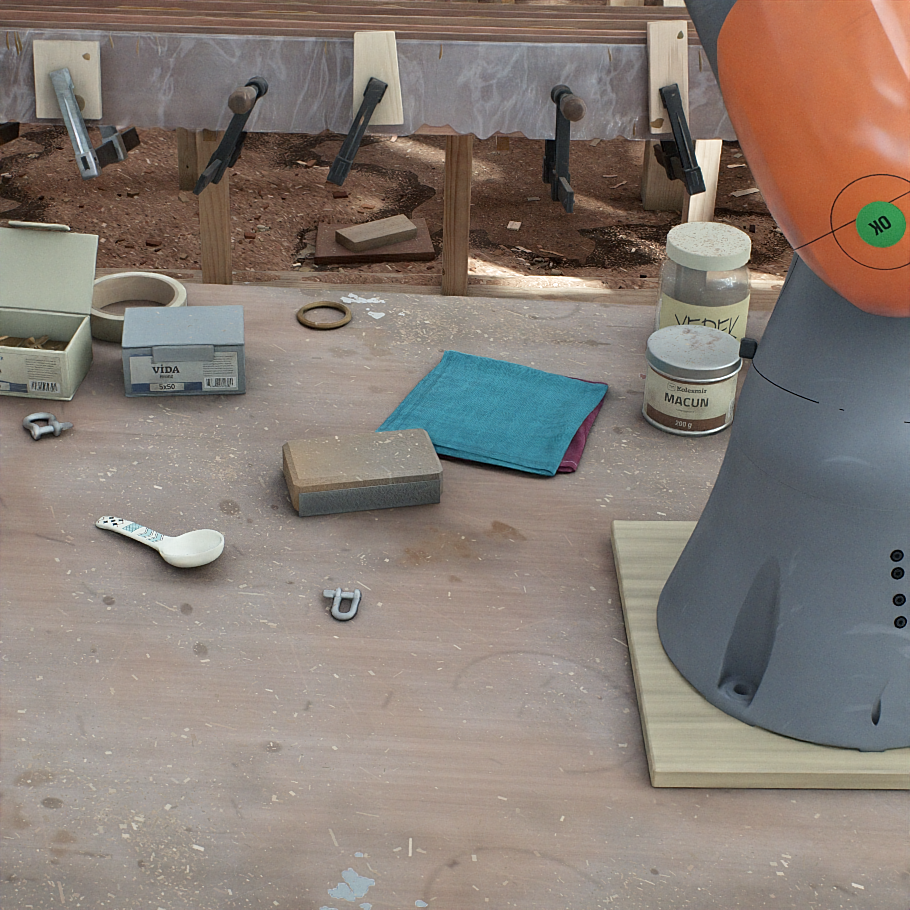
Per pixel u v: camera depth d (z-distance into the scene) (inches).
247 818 43.78
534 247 141.65
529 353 64.01
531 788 44.97
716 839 43.64
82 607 50.71
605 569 53.00
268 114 100.70
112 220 142.16
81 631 49.79
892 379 43.66
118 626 50.03
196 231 140.72
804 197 38.79
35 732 46.20
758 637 46.44
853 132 37.70
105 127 105.75
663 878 42.49
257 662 48.87
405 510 55.32
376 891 41.87
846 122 37.73
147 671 48.41
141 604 50.91
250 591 51.58
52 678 48.04
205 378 60.50
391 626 50.39
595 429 59.72
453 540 54.04
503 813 44.19
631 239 143.19
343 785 44.87
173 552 52.76
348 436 56.53
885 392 43.55
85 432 58.63
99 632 49.78
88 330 61.57
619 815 44.25
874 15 37.54
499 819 44.01
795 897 42.10
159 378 60.32
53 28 100.13
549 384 61.39
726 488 46.65
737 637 46.54
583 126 100.91
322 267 137.57
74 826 43.38
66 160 152.38
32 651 48.99
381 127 100.85
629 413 60.67
